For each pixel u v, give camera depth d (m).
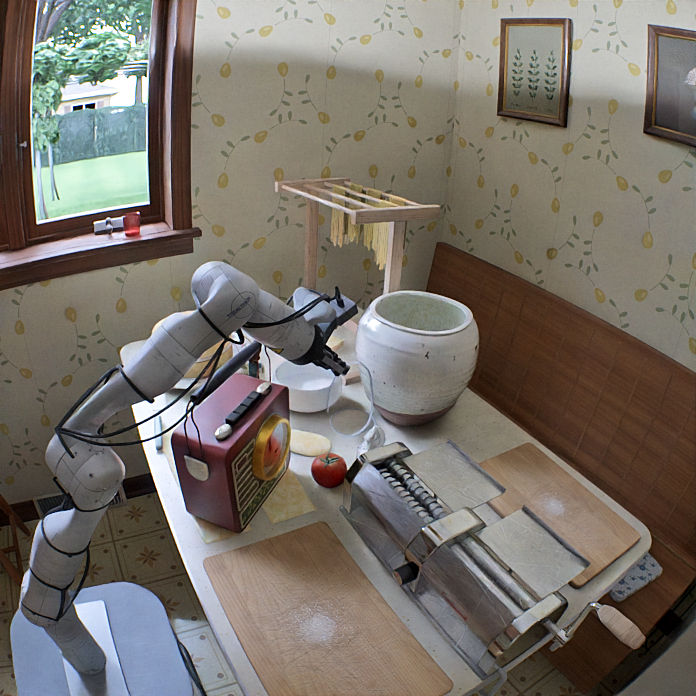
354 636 0.598
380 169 1.713
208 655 1.203
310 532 0.771
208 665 1.171
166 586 1.410
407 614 0.647
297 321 0.747
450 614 0.621
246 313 0.639
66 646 0.742
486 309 1.771
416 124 1.696
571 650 1.065
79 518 0.572
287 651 0.568
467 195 1.812
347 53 1.436
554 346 1.522
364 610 0.640
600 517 0.801
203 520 0.784
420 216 1.090
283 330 0.724
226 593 0.645
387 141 1.672
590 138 1.271
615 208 1.266
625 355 1.294
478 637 0.539
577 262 1.442
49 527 0.602
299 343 0.756
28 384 1.370
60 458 0.554
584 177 1.334
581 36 1.159
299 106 1.454
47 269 1.254
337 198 1.310
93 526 0.615
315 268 1.474
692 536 1.079
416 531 0.661
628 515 0.818
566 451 1.496
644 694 0.805
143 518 1.664
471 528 0.652
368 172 1.695
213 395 0.791
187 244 1.469
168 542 1.582
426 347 0.902
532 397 1.614
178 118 1.271
